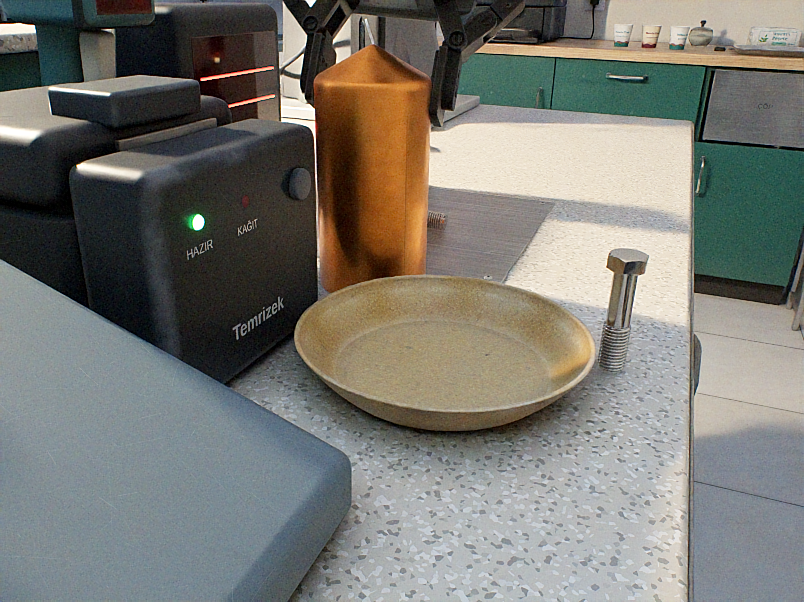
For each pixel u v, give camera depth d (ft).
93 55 1.544
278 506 0.713
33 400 0.725
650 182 2.439
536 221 1.973
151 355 0.841
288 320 1.236
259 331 1.153
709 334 8.106
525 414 0.997
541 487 0.920
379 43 1.987
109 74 1.585
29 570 0.575
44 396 0.734
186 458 0.726
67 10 1.427
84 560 0.598
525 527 0.851
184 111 1.116
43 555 0.590
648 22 9.757
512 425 1.050
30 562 0.581
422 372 1.164
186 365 0.852
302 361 1.214
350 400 1.017
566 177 2.476
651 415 1.084
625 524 0.860
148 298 0.927
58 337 0.815
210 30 1.831
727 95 8.080
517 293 1.317
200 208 0.956
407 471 0.944
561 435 1.029
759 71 7.925
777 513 5.312
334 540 0.823
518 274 1.613
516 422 1.058
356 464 0.955
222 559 0.642
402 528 0.844
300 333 1.139
